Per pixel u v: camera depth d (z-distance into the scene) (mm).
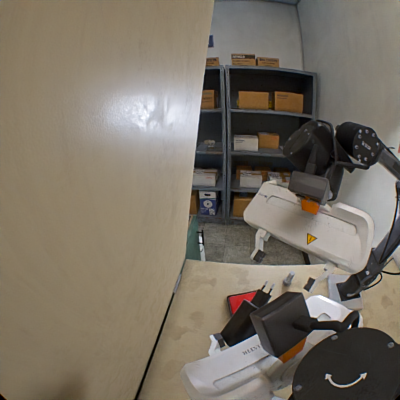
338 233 158
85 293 88
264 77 1578
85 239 90
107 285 118
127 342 159
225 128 1587
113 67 76
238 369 94
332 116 1041
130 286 166
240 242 1895
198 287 513
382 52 293
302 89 1486
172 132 216
